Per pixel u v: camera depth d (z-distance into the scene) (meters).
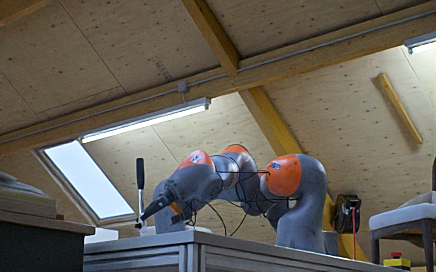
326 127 5.703
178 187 2.631
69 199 7.884
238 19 5.399
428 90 5.093
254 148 6.189
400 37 4.682
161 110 6.032
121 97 6.491
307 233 2.800
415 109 5.241
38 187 7.997
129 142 6.843
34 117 7.221
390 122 5.409
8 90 7.121
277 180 2.872
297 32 5.250
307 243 2.780
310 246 2.777
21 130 7.337
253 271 1.878
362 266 2.255
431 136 5.332
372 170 5.784
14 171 7.997
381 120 5.432
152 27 5.809
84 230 1.797
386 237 3.944
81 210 7.946
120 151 6.986
